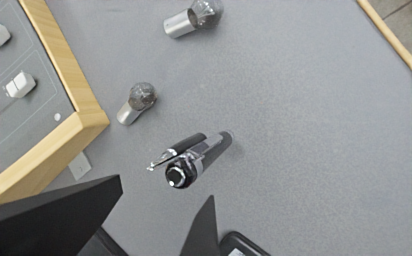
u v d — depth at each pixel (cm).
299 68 12.4
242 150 14.8
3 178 18.7
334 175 12.5
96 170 21.7
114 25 17.7
